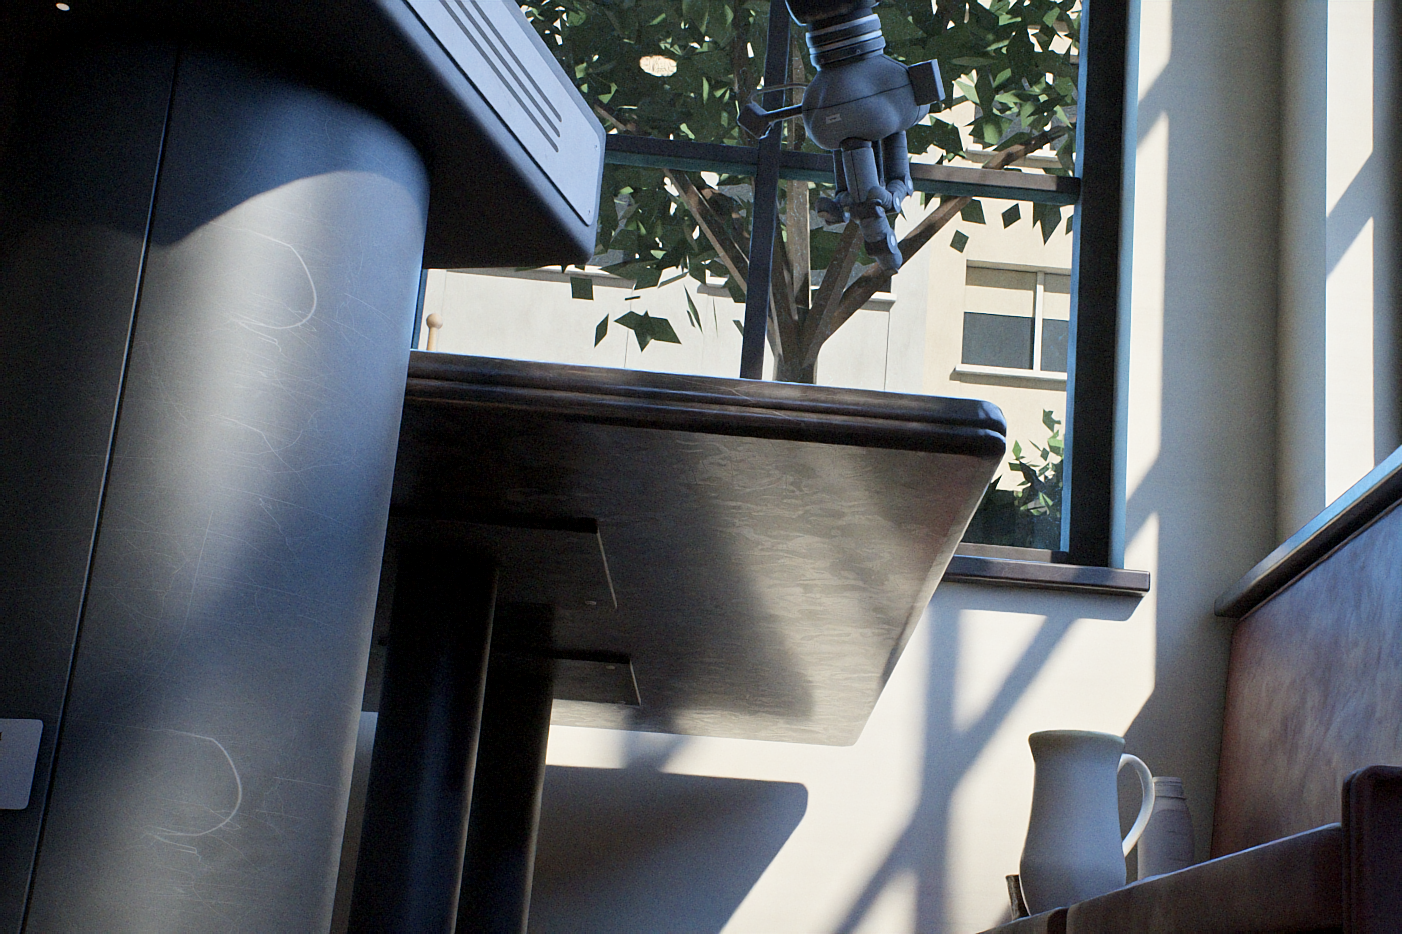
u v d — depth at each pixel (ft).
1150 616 7.570
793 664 5.543
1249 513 7.714
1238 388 7.854
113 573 2.167
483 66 2.547
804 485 3.676
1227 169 8.115
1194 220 8.042
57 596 2.156
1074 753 4.295
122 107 2.319
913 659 7.457
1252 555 7.667
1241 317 7.939
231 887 2.167
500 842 5.721
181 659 2.171
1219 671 7.530
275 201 2.338
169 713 2.152
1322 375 7.229
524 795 5.788
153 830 2.120
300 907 2.264
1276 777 6.476
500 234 2.883
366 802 4.252
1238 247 8.023
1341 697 5.907
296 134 2.370
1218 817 7.190
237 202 2.312
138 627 2.159
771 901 7.172
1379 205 7.388
